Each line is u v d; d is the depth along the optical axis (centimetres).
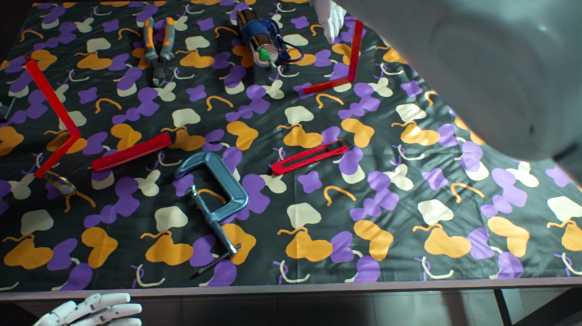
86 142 79.3
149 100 85.2
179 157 77.3
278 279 64.4
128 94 86.2
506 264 65.7
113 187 73.7
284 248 67.2
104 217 70.4
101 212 70.9
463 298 135.7
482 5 19.2
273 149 78.3
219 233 67.2
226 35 96.5
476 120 23.6
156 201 72.1
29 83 88.0
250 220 70.0
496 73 19.5
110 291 64.2
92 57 92.5
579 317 87.6
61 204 71.8
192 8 102.2
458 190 73.2
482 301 135.1
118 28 98.0
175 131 78.8
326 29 65.4
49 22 99.3
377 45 94.5
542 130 19.0
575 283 67.0
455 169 75.7
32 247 67.4
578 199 72.2
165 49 90.6
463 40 20.3
